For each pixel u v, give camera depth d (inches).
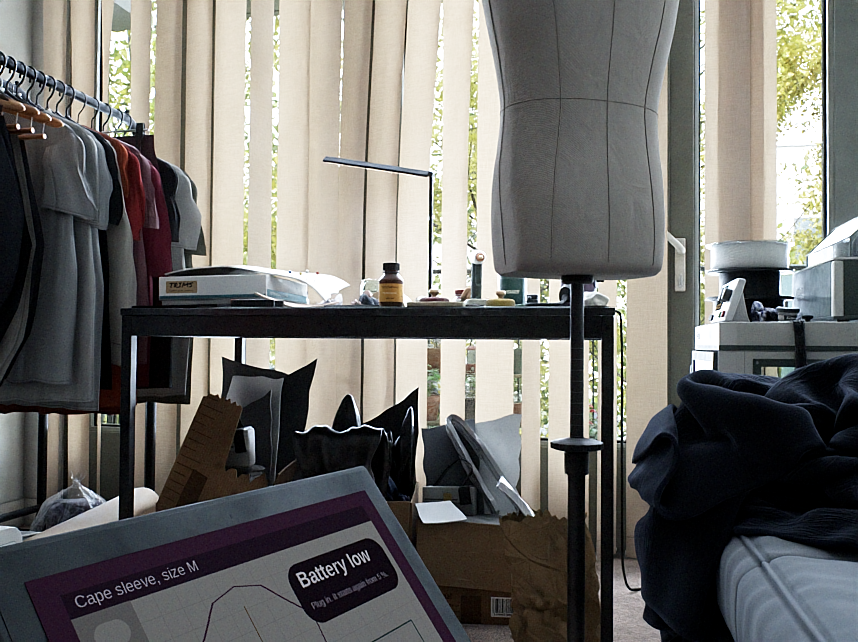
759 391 48.08
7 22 113.94
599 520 94.36
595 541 101.92
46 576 14.83
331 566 20.59
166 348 87.67
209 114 107.20
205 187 107.35
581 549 57.45
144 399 92.49
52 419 111.43
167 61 109.59
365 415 103.93
